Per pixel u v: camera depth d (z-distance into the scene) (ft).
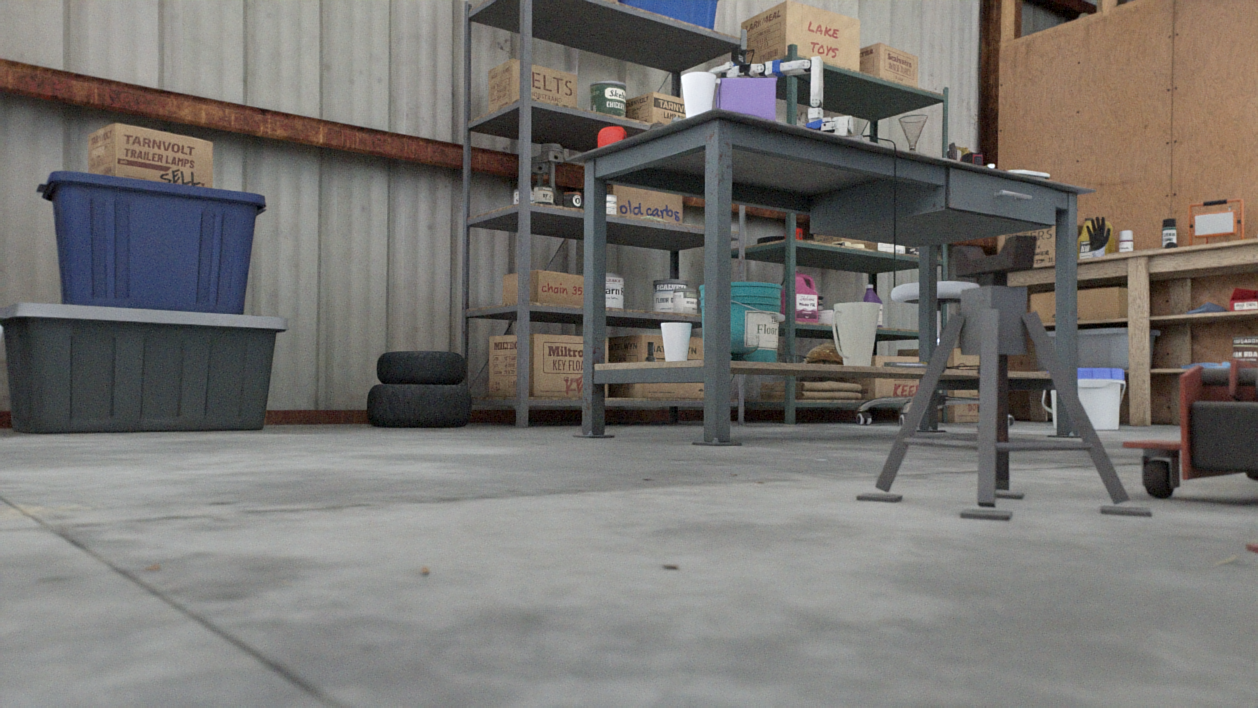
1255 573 2.432
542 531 2.936
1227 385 4.204
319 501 3.758
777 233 19.492
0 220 12.091
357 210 14.569
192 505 3.628
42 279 12.304
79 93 11.994
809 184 11.191
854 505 3.763
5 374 12.079
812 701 1.318
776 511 3.524
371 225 14.702
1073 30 21.297
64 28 12.560
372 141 14.023
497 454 6.894
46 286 12.322
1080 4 24.488
